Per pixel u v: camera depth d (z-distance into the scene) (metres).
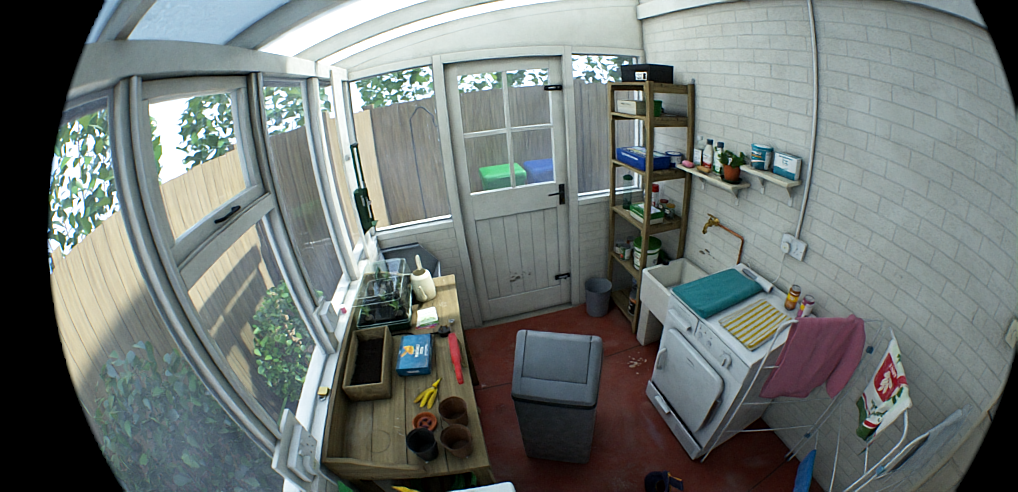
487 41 1.822
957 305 0.323
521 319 2.666
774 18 0.994
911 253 0.589
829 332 0.790
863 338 0.717
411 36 1.671
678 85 1.730
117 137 0.133
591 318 2.614
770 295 1.321
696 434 1.332
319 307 0.982
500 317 2.674
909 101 0.481
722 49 1.406
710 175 1.632
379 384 0.932
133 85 0.136
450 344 1.157
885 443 0.524
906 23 0.338
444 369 1.113
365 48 1.591
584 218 2.476
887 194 0.693
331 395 0.838
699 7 1.435
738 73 1.360
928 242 0.500
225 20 0.399
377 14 1.077
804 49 0.911
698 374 1.266
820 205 1.063
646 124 1.767
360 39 1.130
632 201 2.542
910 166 0.555
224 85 0.492
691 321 1.352
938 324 0.414
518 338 1.304
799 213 1.196
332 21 0.905
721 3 1.263
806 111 1.025
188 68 0.302
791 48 0.979
